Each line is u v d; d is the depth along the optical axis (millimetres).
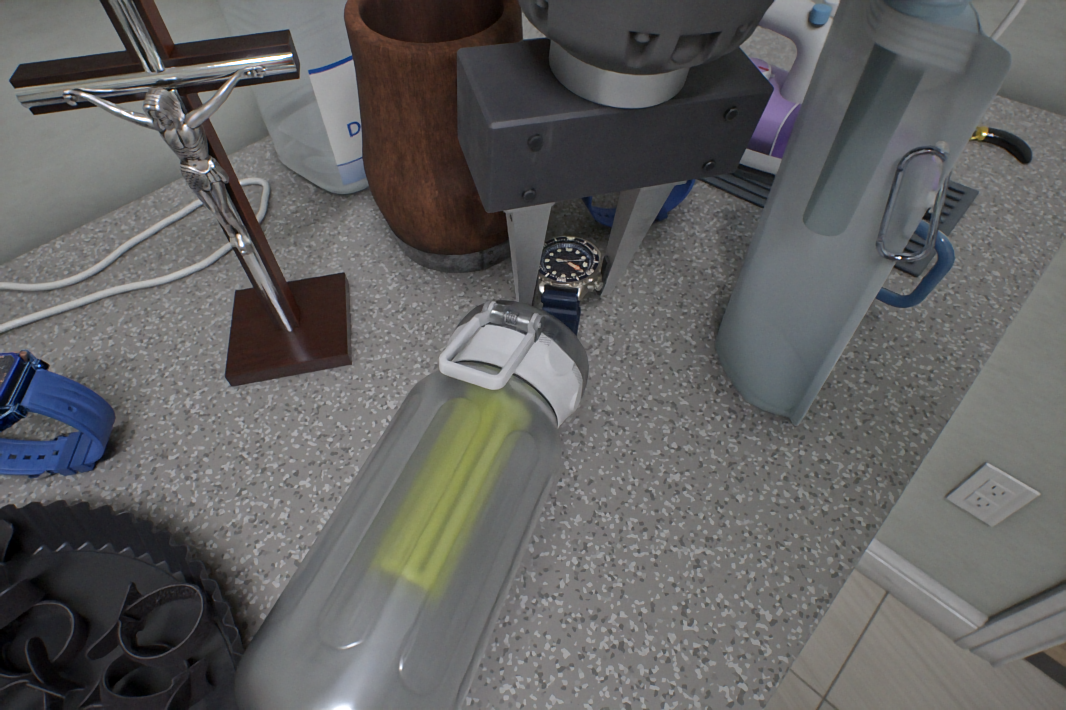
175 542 340
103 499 359
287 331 419
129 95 284
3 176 478
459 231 420
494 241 444
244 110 587
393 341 426
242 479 363
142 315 452
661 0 178
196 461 372
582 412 383
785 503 340
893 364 396
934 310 424
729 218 494
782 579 314
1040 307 693
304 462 369
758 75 254
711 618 304
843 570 316
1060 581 886
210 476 365
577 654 296
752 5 188
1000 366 766
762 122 482
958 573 1023
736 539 328
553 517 340
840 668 1089
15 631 312
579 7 188
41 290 471
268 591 321
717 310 432
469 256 448
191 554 335
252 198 537
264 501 354
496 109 229
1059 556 863
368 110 383
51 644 308
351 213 518
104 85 277
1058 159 525
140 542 330
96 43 475
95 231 517
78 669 300
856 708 1049
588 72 226
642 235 339
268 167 566
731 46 208
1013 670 1075
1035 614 933
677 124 250
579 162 252
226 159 331
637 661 293
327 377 409
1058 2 538
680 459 360
